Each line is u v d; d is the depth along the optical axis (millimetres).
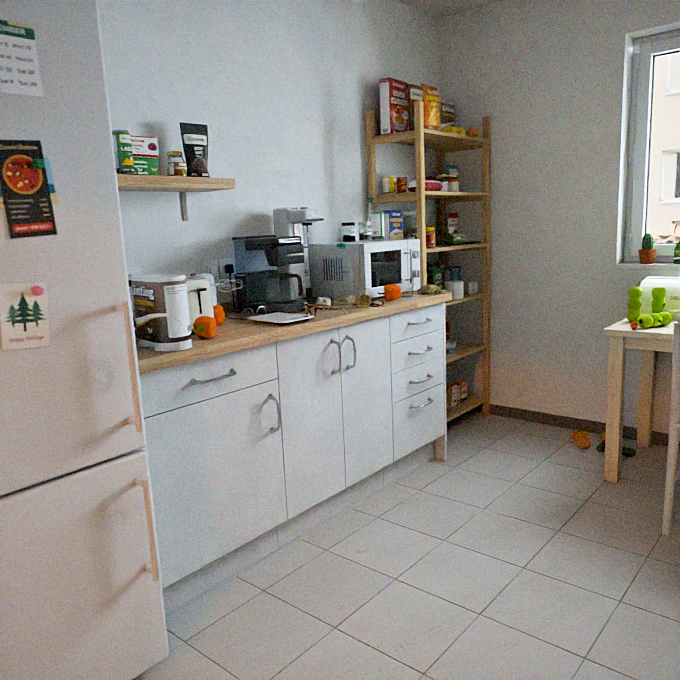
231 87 2587
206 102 2497
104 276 1510
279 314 2401
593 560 2233
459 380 3842
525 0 3377
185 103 2422
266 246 2459
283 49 2791
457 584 2123
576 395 3572
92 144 1458
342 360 2490
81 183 1446
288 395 2266
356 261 2791
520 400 3810
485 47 3570
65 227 1426
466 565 2237
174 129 2394
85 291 1477
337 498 2649
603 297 3377
